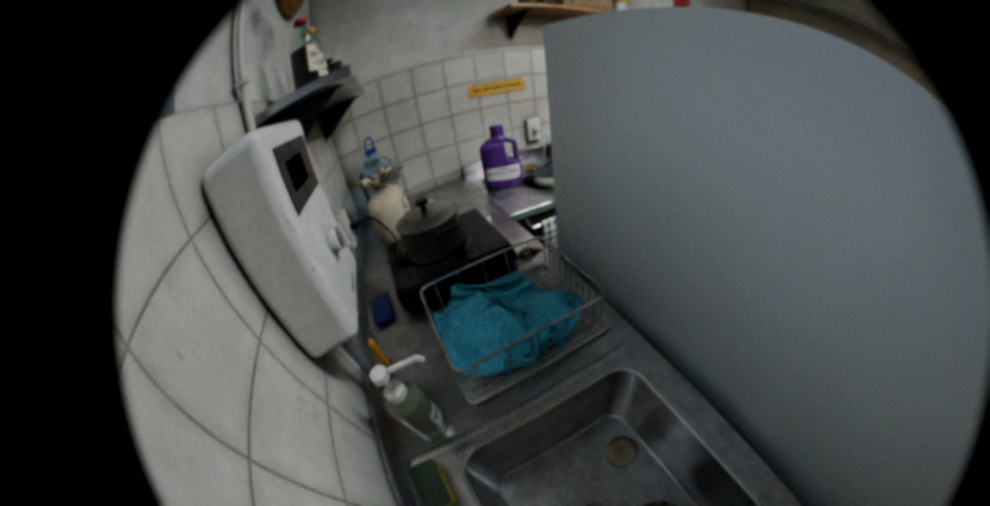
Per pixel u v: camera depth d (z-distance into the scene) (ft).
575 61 1.384
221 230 0.467
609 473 1.894
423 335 2.094
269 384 0.624
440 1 2.093
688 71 0.895
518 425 1.592
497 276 2.510
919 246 0.346
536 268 2.516
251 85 0.506
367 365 1.387
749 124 0.828
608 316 2.128
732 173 1.039
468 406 1.686
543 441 1.913
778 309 1.124
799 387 1.119
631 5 3.244
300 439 0.669
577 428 2.100
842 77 0.337
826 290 0.844
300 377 0.869
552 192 3.637
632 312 2.293
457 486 1.327
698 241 1.419
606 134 1.580
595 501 1.751
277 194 0.589
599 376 1.784
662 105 1.137
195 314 0.307
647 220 1.685
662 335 2.075
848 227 0.647
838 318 0.819
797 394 1.141
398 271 2.335
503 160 3.515
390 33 2.127
